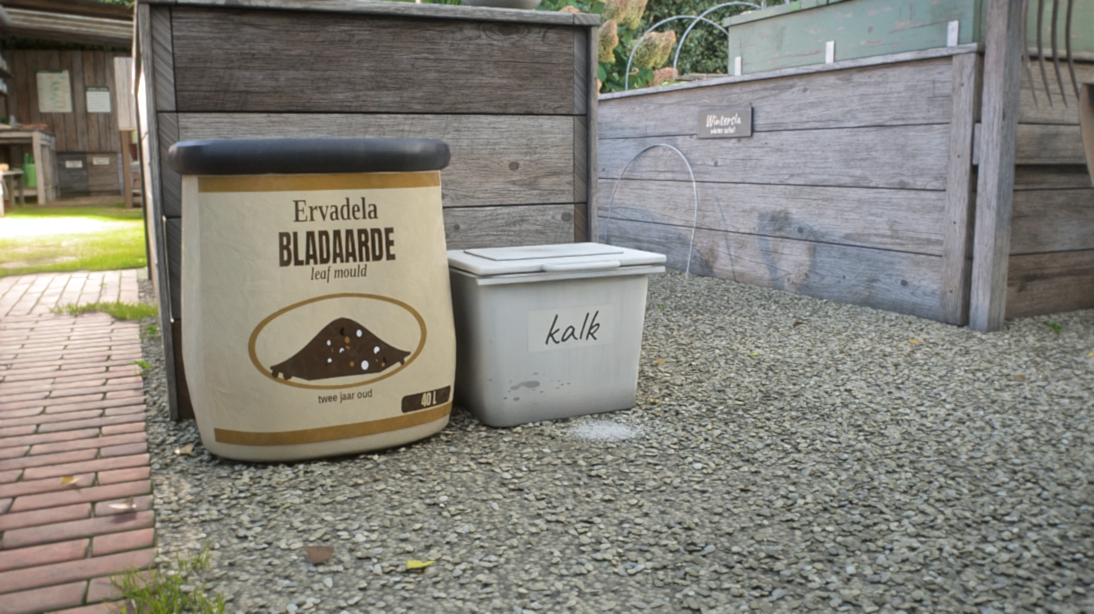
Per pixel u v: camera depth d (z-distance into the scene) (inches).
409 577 37.72
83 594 36.02
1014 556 38.29
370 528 42.82
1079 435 54.68
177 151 49.69
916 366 73.61
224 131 59.13
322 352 50.25
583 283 58.38
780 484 48.01
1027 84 90.71
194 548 40.62
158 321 98.80
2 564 38.66
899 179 97.08
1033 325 90.91
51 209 346.47
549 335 58.12
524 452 53.02
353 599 35.36
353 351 51.05
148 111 56.52
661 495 46.69
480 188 67.30
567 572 37.74
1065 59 92.50
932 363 75.52
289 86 60.43
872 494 45.85
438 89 64.82
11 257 164.38
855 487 47.25
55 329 94.73
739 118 121.24
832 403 62.79
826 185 107.53
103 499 46.41
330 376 50.64
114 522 43.26
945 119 90.98
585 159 70.66
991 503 44.35
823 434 56.41
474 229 67.52
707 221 130.59
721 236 127.67
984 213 86.66
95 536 41.89
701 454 53.08
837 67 103.19
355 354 51.11
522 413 58.51
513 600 35.67
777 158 115.27
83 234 215.10
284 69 60.14
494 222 68.12
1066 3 91.63
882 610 34.39
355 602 35.28
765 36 114.80
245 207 48.28
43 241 202.06
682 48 540.87
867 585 36.46
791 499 45.55
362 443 52.28
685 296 113.04
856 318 95.56
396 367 52.37
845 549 39.88
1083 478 47.36
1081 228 97.61
